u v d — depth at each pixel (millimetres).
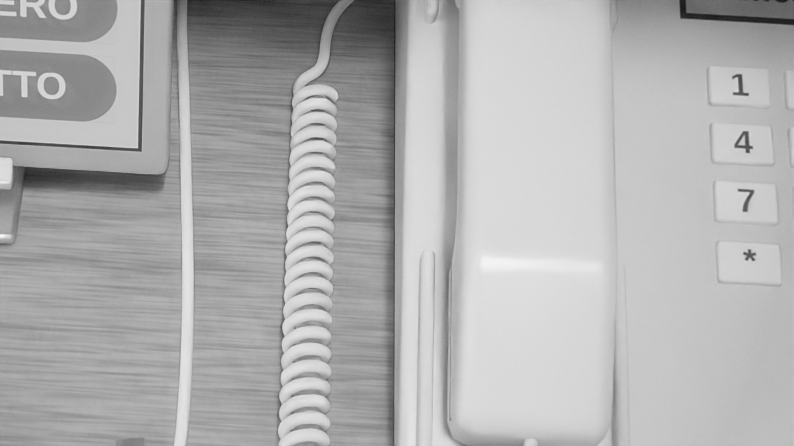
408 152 509
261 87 567
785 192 505
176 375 506
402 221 503
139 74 502
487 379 455
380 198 543
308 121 542
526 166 467
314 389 490
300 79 552
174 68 571
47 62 501
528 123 471
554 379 455
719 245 496
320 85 548
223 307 519
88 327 514
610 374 456
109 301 520
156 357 509
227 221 537
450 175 505
